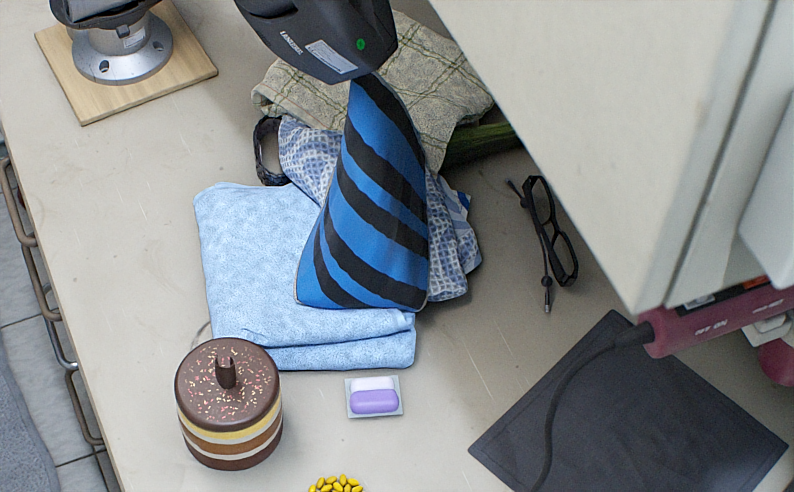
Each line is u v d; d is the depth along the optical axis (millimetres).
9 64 1271
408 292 1053
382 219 995
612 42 456
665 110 436
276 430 1018
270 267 1093
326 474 1028
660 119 442
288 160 1136
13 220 1316
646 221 481
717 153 445
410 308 1068
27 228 2273
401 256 1033
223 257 1099
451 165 1177
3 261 2236
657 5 415
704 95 408
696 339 800
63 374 2114
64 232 1156
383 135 949
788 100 424
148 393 1068
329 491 1014
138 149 1207
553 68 512
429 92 1188
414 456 1035
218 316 1066
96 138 1215
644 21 427
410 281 1051
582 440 1039
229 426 966
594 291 1117
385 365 1067
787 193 442
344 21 853
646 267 494
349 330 1051
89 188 1183
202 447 1004
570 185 537
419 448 1039
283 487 1022
